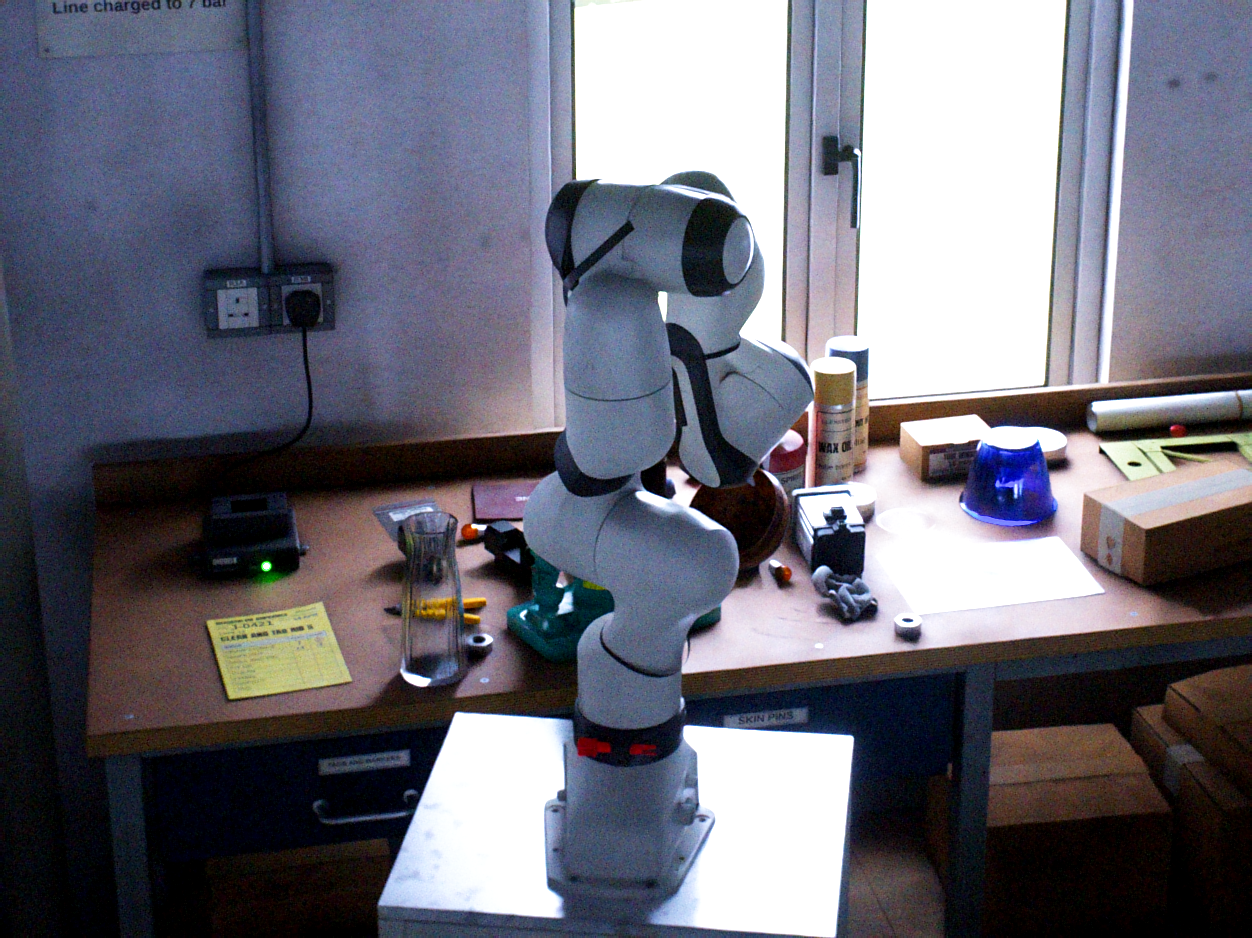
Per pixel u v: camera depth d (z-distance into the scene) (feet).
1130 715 13.034
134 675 9.501
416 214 11.236
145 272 11.036
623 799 8.063
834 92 11.665
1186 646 10.111
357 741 9.416
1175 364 12.400
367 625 9.916
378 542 10.666
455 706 9.359
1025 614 10.051
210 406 11.311
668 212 7.756
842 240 11.967
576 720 8.249
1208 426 12.000
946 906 10.392
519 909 7.908
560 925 7.871
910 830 12.345
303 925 10.951
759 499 9.783
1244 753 11.336
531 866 8.148
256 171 10.903
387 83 11.007
